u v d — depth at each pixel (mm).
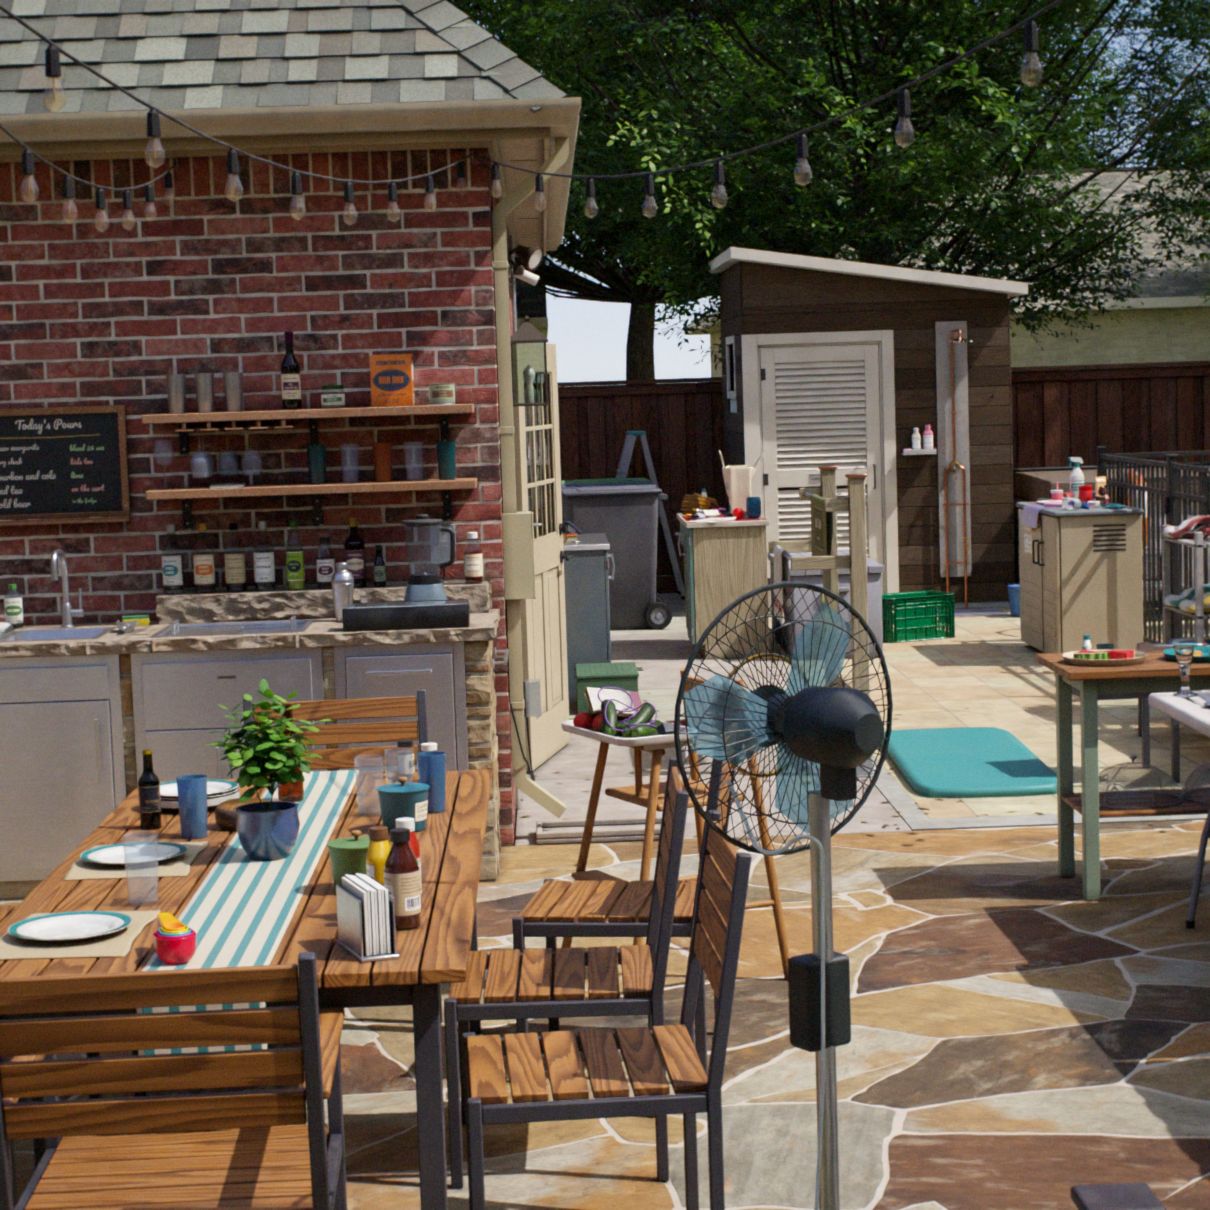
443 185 9158
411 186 9159
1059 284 21450
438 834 5761
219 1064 3931
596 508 17266
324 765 7222
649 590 17381
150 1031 3909
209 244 9157
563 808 9480
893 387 17972
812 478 18038
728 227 19550
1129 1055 6268
